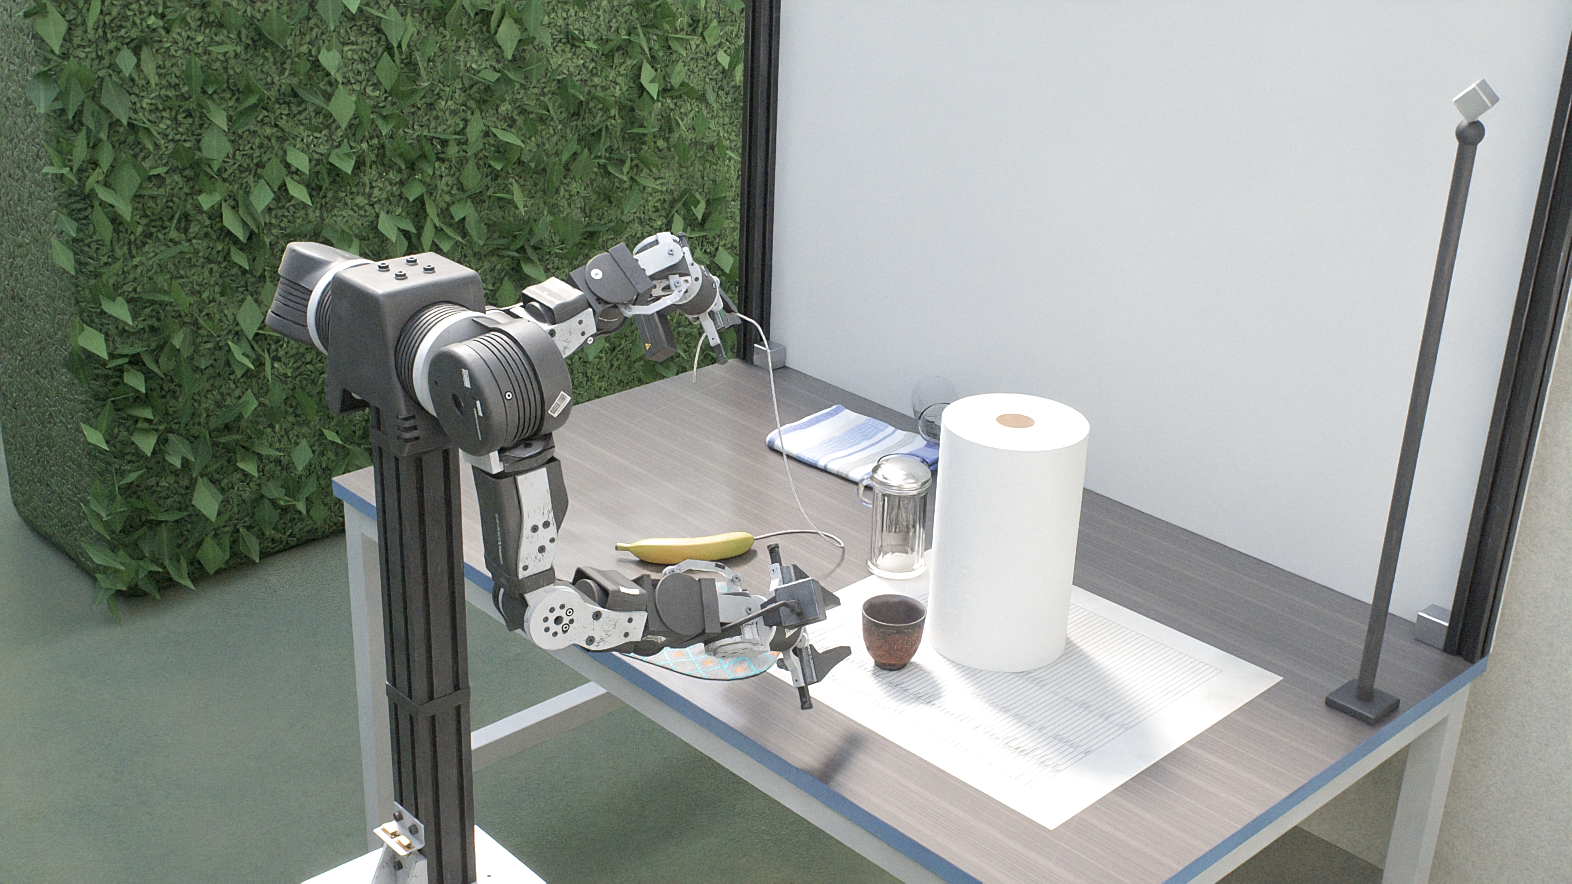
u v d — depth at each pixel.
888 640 2.001
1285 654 2.102
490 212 3.851
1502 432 1.998
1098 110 2.336
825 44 2.670
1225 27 2.168
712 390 2.810
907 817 1.775
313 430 3.706
